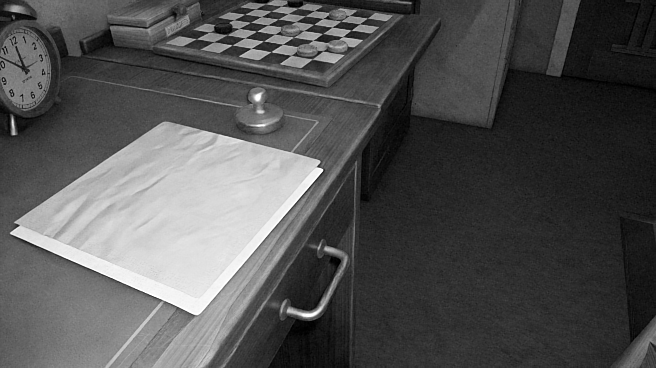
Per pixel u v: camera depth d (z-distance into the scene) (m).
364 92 0.656
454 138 2.046
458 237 1.562
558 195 1.732
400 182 1.801
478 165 1.886
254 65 0.699
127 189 0.478
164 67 0.730
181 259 0.401
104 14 0.843
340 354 0.882
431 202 1.706
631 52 2.341
